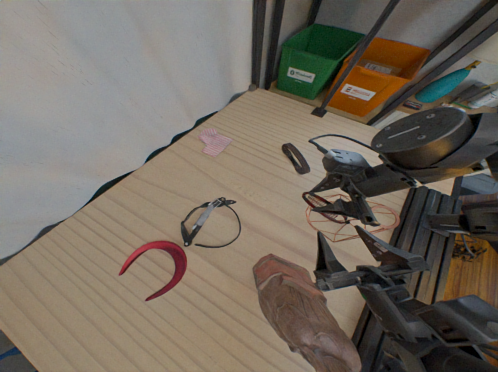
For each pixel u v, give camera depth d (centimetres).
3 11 17.7
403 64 79.1
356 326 31.3
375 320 29.3
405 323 14.5
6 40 19.4
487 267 112.5
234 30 44.0
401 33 72.7
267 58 78.7
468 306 10.8
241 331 30.8
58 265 35.3
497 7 56.3
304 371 28.5
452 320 10.4
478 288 106.4
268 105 62.4
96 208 41.6
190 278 34.7
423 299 30.8
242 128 56.3
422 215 38.8
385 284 17.6
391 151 13.5
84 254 36.5
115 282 34.1
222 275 35.1
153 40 31.1
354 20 76.2
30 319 31.0
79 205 40.9
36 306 31.9
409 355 13.3
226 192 44.5
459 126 10.4
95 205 42.0
